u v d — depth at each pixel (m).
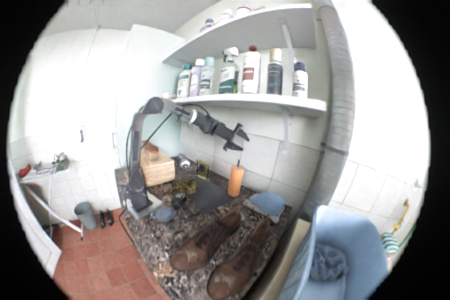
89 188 0.861
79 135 0.684
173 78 0.850
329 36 0.186
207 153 0.859
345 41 0.140
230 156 0.726
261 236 0.320
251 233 0.310
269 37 0.345
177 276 0.184
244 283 0.163
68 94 0.475
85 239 0.500
